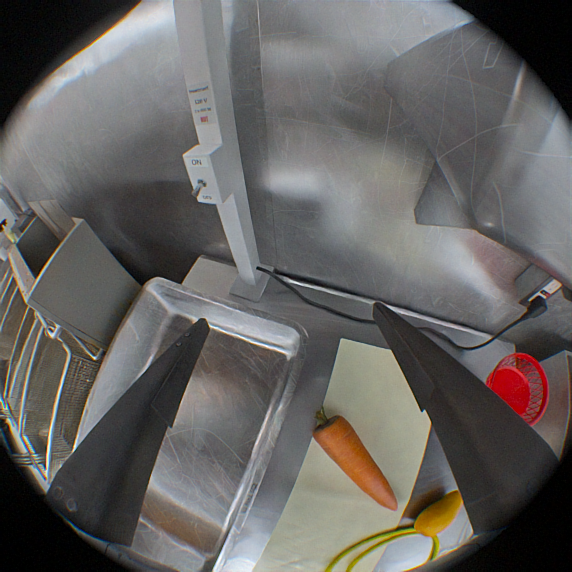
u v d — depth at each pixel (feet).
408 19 0.198
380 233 1.003
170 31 0.330
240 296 1.446
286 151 0.801
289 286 1.449
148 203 1.388
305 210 1.054
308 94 0.560
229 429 0.996
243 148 0.839
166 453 0.875
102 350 0.991
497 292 0.930
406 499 0.675
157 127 0.793
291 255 1.403
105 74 0.456
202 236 1.548
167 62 0.470
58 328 0.659
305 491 0.783
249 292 1.457
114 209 1.615
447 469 0.737
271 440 0.721
